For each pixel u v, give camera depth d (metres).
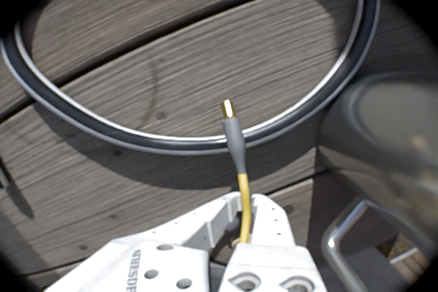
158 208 0.164
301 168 0.162
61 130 0.131
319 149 0.152
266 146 0.151
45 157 0.137
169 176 0.153
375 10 0.104
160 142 0.128
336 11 0.117
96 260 0.059
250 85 0.132
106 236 0.171
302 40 0.123
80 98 0.124
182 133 0.140
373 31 0.111
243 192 0.110
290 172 0.163
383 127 0.091
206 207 0.100
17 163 0.136
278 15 0.115
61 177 0.144
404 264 1.546
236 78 0.129
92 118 0.119
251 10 0.113
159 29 0.114
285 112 0.134
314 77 0.133
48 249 0.173
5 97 0.117
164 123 0.136
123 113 0.131
